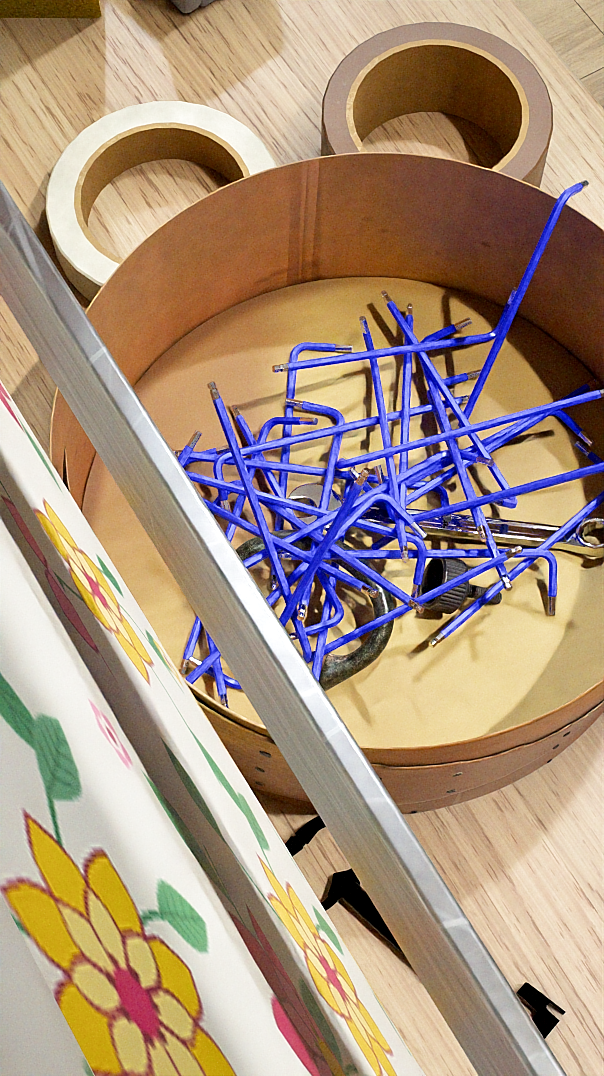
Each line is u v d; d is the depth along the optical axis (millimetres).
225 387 700
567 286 671
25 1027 89
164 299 672
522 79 711
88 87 770
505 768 593
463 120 761
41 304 150
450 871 621
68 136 759
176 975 120
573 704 553
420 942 135
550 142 756
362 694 645
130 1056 106
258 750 569
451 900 124
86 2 776
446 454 666
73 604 172
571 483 681
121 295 636
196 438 663
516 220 656
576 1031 597
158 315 678
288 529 673
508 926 612
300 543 645
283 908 174
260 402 697
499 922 613
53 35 783
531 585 663
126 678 173
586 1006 600
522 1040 120
